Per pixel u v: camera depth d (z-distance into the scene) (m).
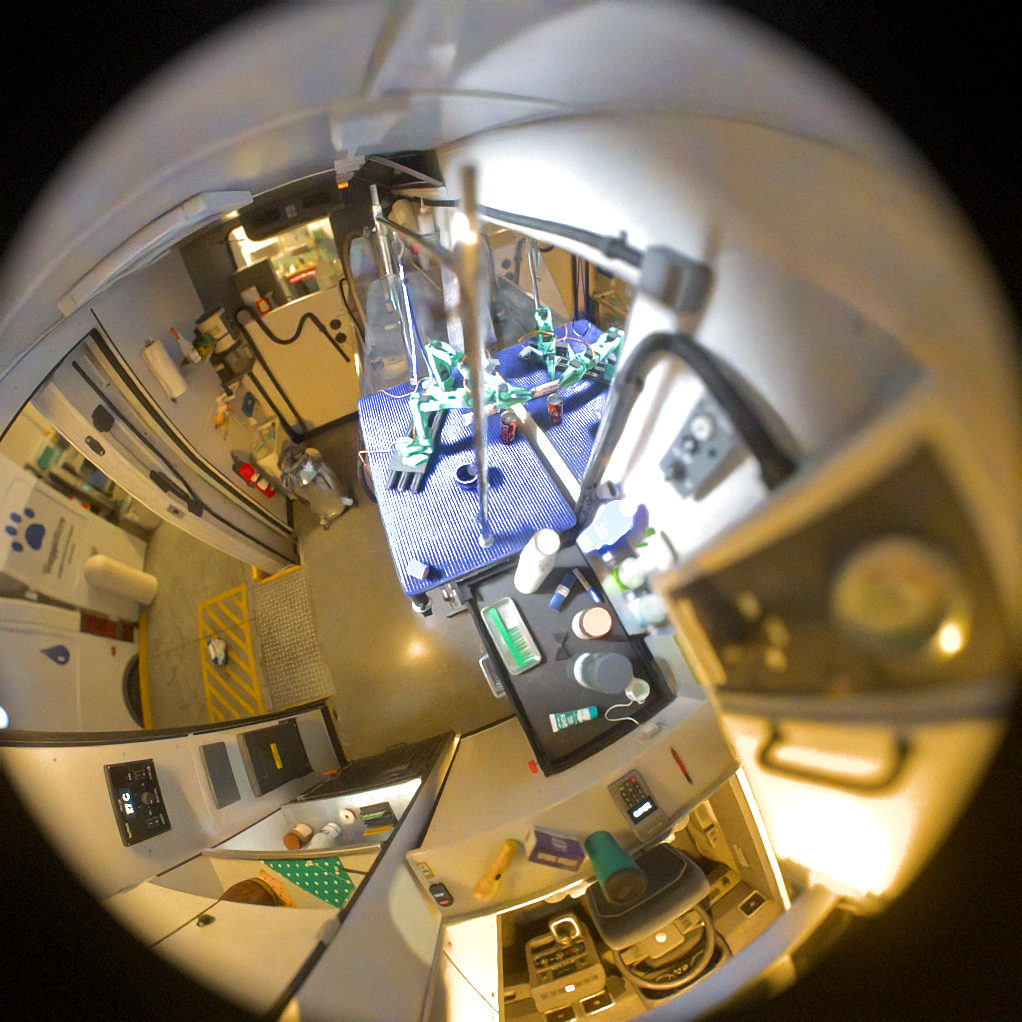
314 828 0.573
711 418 0.273
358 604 1.688
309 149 0.209
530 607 0.812
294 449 1.482
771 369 0.198
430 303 0.233
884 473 0.056
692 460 0.333
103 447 0.505
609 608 0.808
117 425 0.566
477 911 0.280
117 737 0.236
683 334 0.284
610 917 0.201
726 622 0.169
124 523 1.877
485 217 0.526
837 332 0.116
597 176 0.227
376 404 1.112
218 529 1.214
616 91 0.087
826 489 0.086
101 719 0.633
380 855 0.325
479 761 0.883
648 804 0.385
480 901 0.298
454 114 0.187
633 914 0.191
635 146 0.155
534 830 0.381
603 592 0.827
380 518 1.979
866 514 0.068
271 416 1.959
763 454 0.184
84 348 0.334
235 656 1.439
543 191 0.323
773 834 0.102
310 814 0.601
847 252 0.072
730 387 0.210
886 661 0.053
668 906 0.184
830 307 0.111
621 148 0.169
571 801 0.429
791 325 0.154
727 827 0.514
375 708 1.393
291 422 2.117
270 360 1.593
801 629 0.111
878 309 0.073
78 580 0.873
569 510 0.886
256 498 1.524
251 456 1.577
